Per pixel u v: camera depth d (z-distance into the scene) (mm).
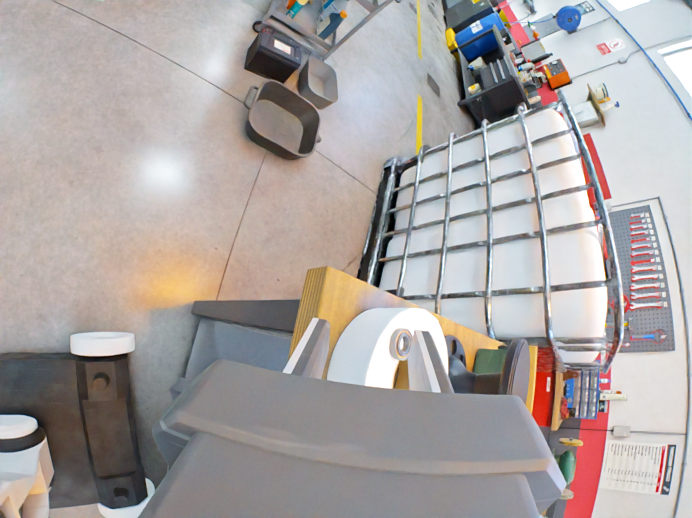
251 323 483
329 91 1505
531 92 2987
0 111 502
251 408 60
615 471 1230
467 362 472
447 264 1122
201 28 1043
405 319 265
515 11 3553
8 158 538
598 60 2228
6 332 510
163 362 842
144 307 829
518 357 296
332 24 1233
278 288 1194
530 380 589
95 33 714
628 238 1748
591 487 1319
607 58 2124
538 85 2702
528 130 1046
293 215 1295
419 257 1261
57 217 658
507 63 2699
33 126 592
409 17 2864
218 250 1037
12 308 534
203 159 1029
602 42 2182
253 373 72
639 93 1788
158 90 909
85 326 688
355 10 1992
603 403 1460
